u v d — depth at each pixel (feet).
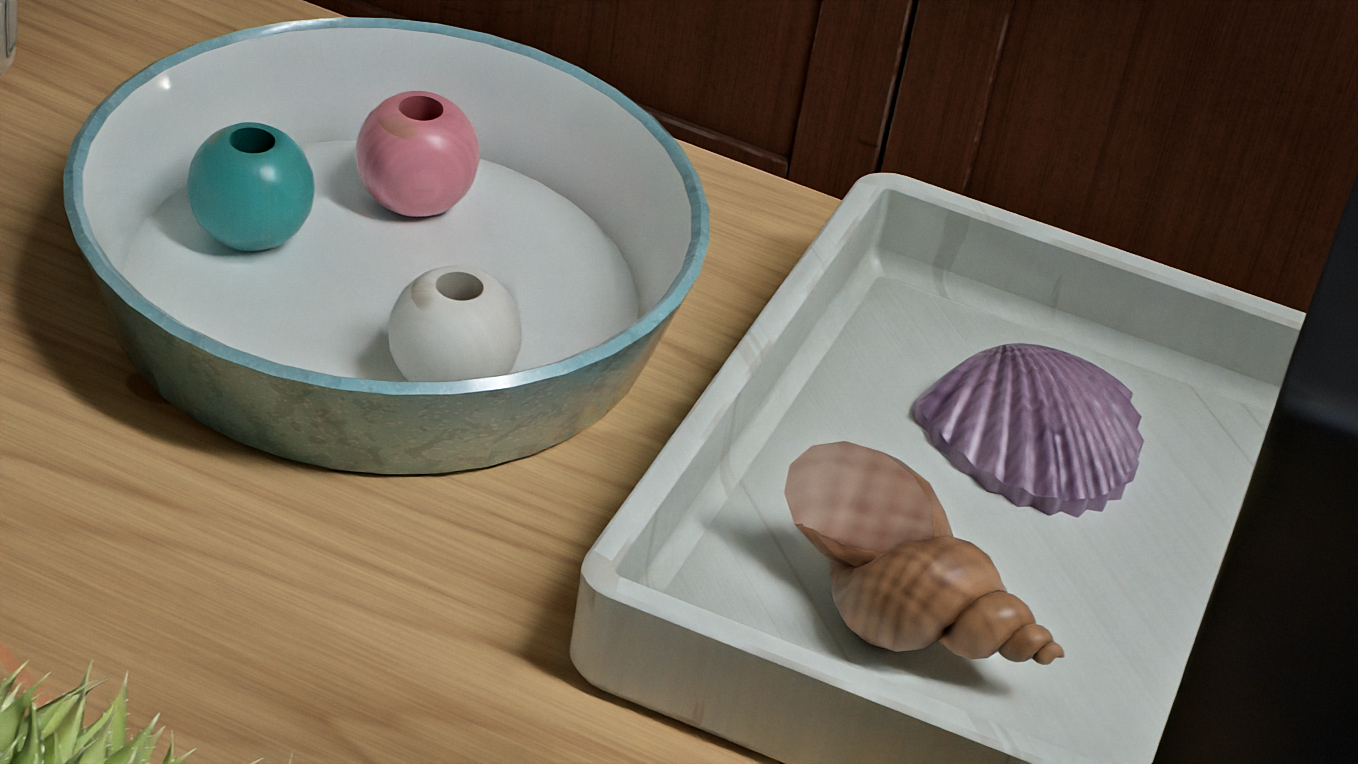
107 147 1.847
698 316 1.911
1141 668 1.672
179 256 1.876
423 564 1.701
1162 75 5.577
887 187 1.902
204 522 1.707
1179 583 1.732
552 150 1.970
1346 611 0.798
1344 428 0.758
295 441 1.730
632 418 1.824
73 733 1.075
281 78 1.958
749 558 1.707
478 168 1.988
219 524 1.707
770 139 6.116
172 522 1.704
